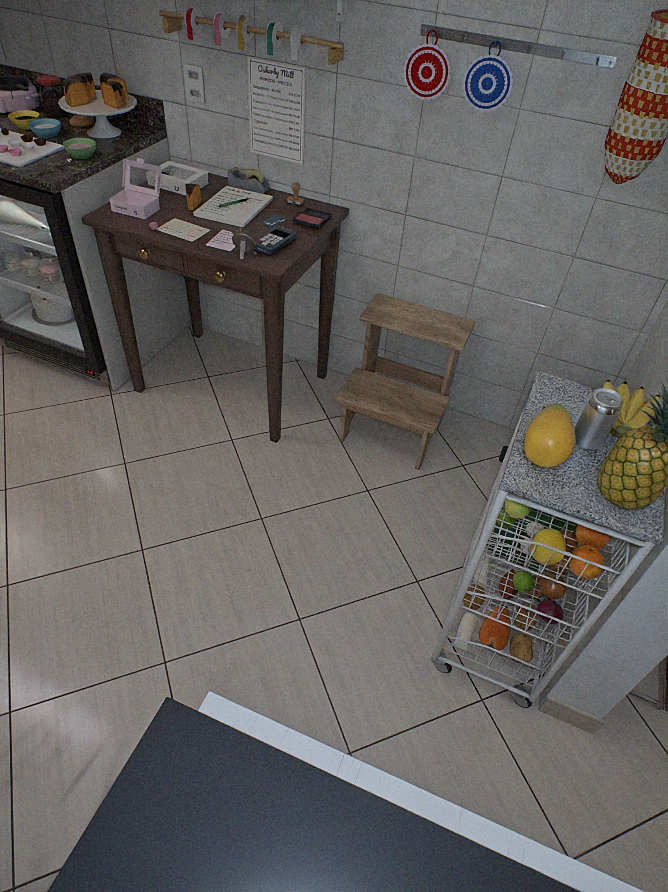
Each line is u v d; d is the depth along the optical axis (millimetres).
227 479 2276
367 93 1943
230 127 2210
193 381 2662
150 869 705
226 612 1891
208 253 1911
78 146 2070
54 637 1798
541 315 2191
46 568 1959
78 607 1871
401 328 2179
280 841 733
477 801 1562
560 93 1731
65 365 2595
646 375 1882
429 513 2224
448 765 1619
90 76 2157
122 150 2145
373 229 2241
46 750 1581
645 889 1452
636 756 1667
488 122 1855
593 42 1626
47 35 2271
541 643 1798
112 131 2229
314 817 753
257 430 2471
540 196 1931
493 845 747
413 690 1756
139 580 1951
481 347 2380
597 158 1798
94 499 2169
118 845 719
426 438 2250
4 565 1957
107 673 1733
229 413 2532
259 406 2575
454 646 1861
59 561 1981
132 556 2012
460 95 1838
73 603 1879
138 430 2427
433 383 2470
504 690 1775
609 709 1606
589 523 1177
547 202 1934
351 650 1830
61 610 1860
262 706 1696
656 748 1686
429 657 1830
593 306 2092
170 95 2225
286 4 1871
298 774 786
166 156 2373
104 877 697
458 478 2357
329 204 2222
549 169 1870
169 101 2242
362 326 2549
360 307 2491
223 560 2024
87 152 2046
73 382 2605
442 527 2182
